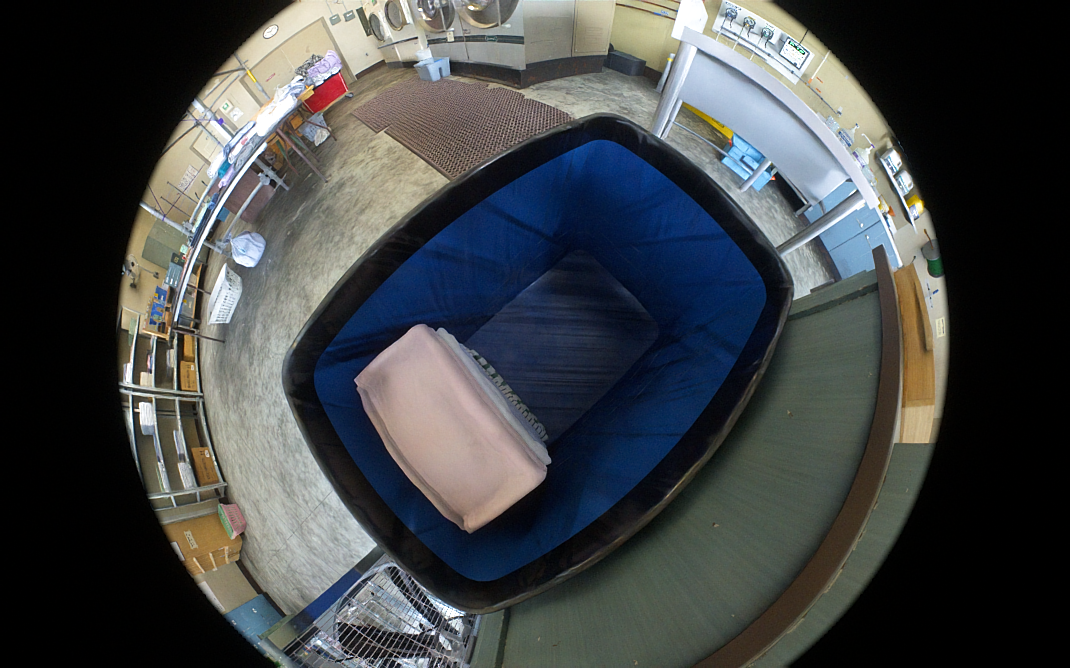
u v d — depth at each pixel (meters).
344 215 1.058
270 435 0.833
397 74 1.641
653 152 0.318
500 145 1.083
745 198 1.036
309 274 0.998
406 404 0.316
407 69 1.661
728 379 0.270
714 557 0.133
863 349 0.094
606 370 0.699
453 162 1.080
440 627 0.310
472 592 0.206
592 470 0.384
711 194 0.291
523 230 0.490
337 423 0.292
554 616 0.183
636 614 0.126
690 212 0.360
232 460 0.767
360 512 0.206
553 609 0.199
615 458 0.363
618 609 0.147
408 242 0.294
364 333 0.363
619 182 0.447
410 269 0.341
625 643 0.090
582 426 0.608
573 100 1.207
